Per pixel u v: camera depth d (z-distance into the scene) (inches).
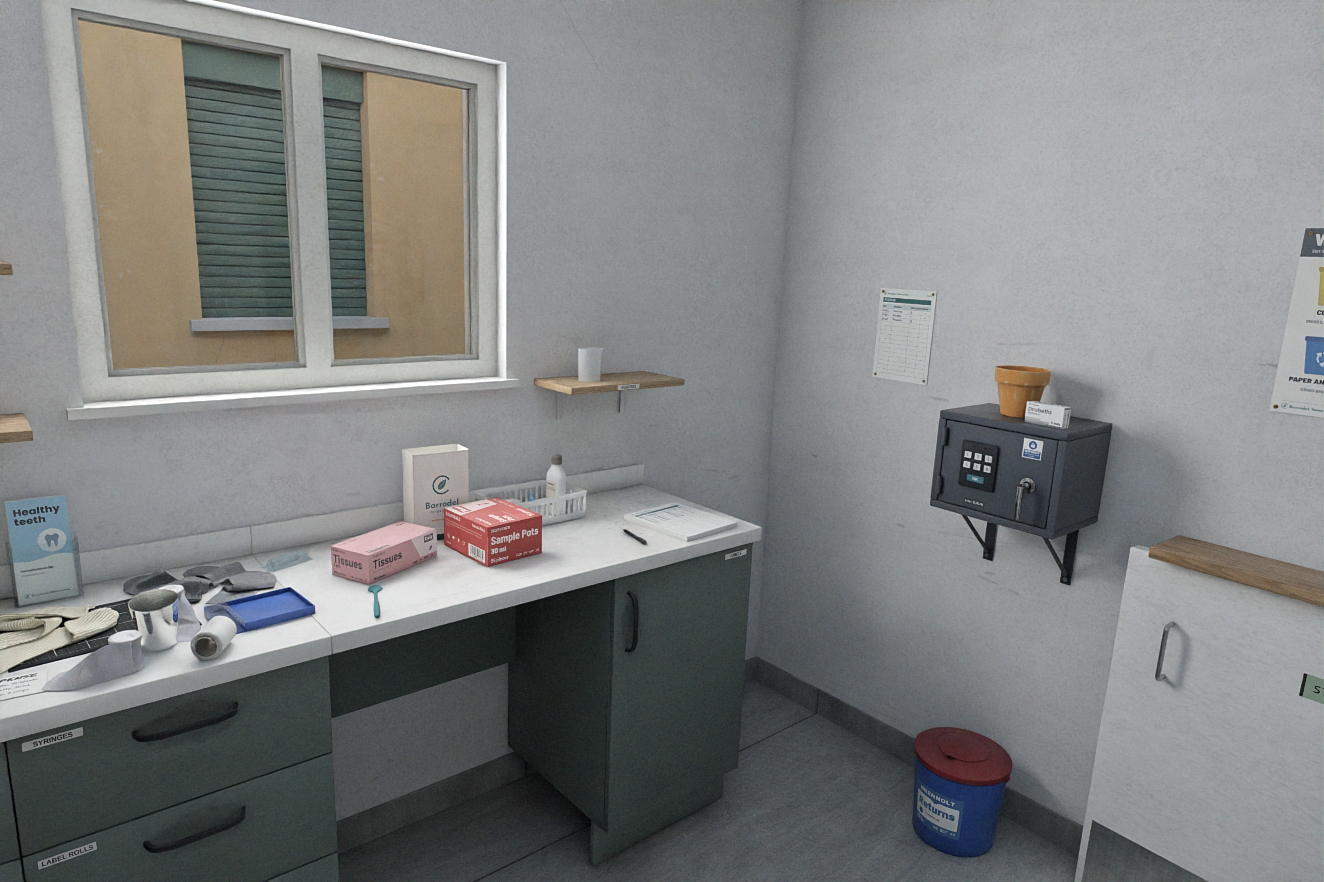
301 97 76.93
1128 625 83.60
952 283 100.54
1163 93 81.41
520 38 87.53
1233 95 77.10
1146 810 84.05
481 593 72.40
